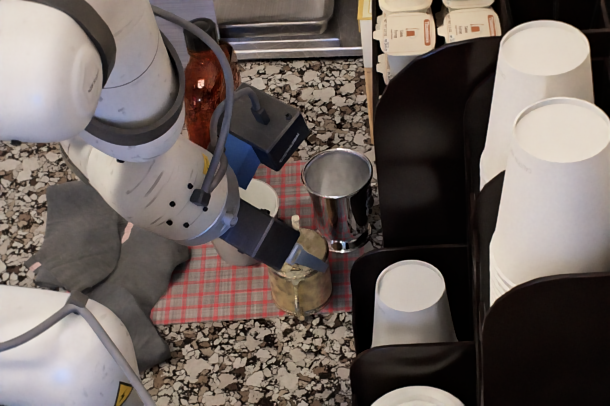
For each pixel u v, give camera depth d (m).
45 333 0.851
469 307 1.142
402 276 1.083
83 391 0.855
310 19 1.503
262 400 1.191
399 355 1.046
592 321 0.849
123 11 0.833
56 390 0.854
